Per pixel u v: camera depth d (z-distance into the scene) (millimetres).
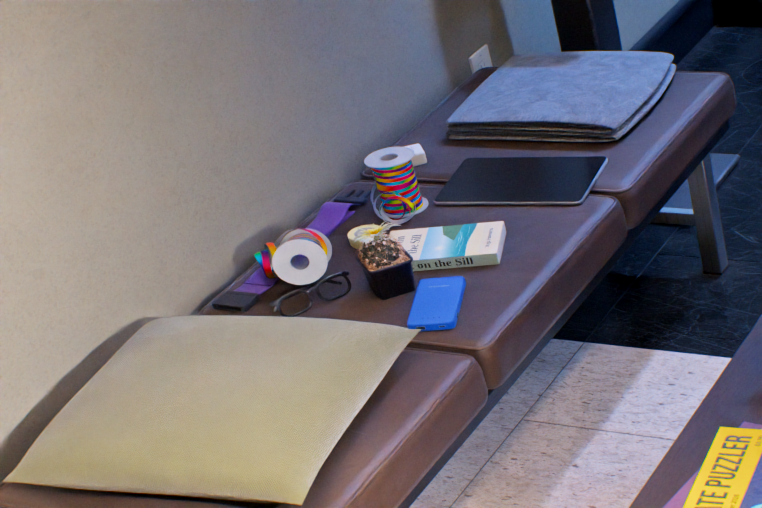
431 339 2463
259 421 2163
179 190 2647
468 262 2621
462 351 2434
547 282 2553
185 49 2620
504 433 2943
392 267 2549
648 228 3491
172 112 2611
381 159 2798
